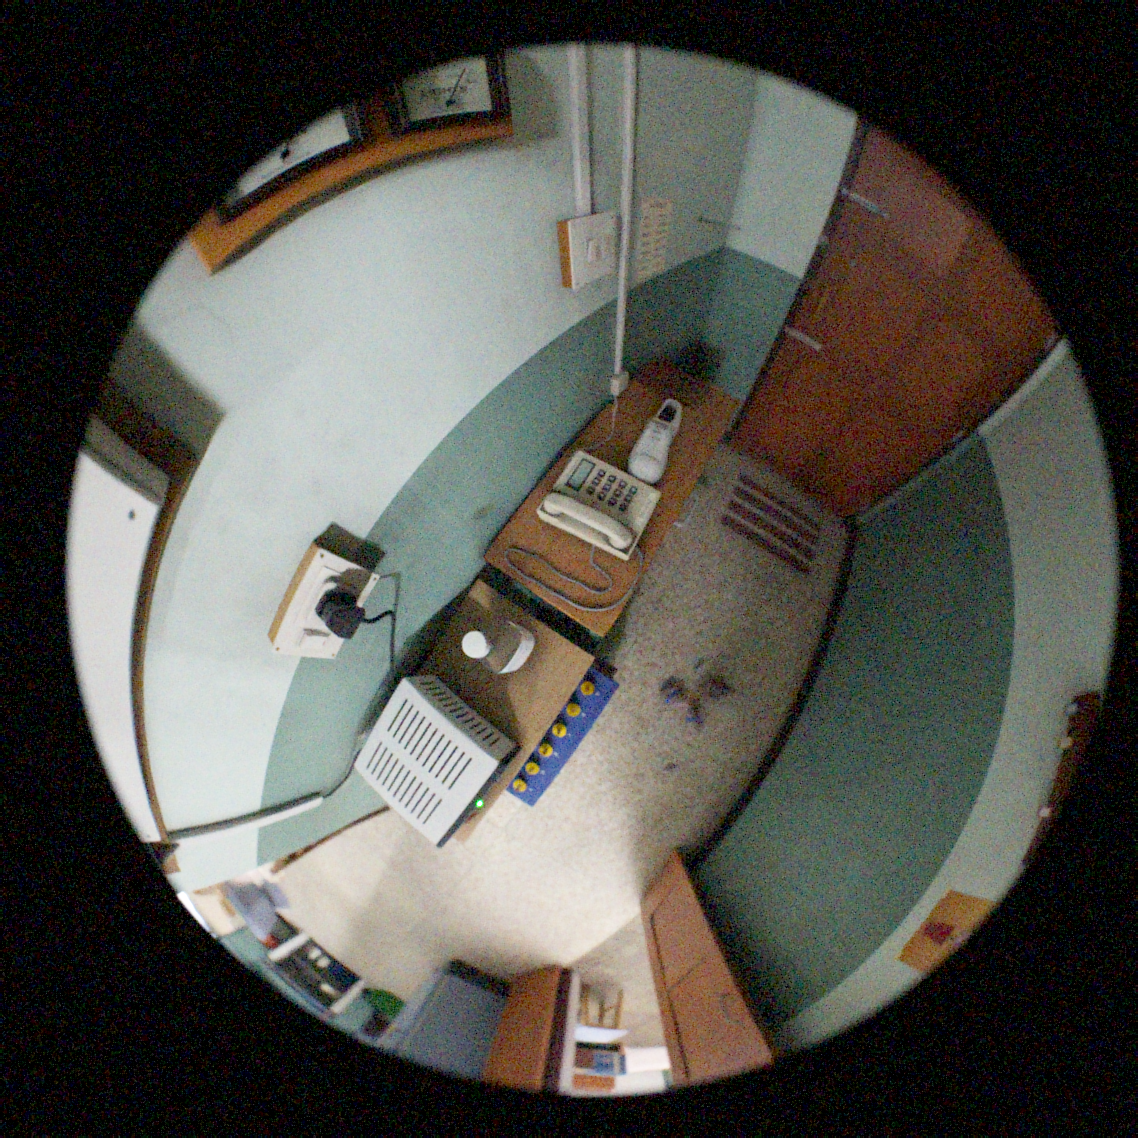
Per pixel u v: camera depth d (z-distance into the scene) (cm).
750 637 139.6
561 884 103.3
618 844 111.4
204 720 11.8
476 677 59.8
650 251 42.4
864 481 120.8
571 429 68.8
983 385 30.9
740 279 78.0
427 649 62.5
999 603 33.1
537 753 82.4
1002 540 35.2
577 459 64.0
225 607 15.4
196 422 6.9
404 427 29.7
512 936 87.1
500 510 61.9
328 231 6.5
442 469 40.1
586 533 61.7
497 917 92.7
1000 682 24.3
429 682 53.5
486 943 82.8
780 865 61.7
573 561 62.9
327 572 26.2
